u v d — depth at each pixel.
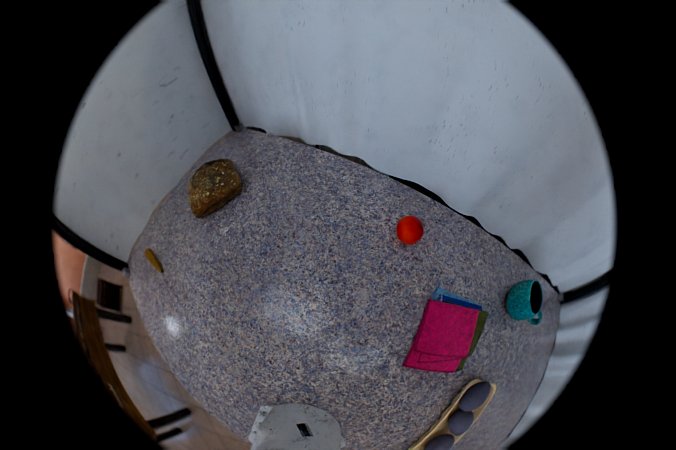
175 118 0.314
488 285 0.268
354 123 0.345
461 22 0.061
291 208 0.366
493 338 0.209
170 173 0.393
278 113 0.416
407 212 0.356
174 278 0.287
